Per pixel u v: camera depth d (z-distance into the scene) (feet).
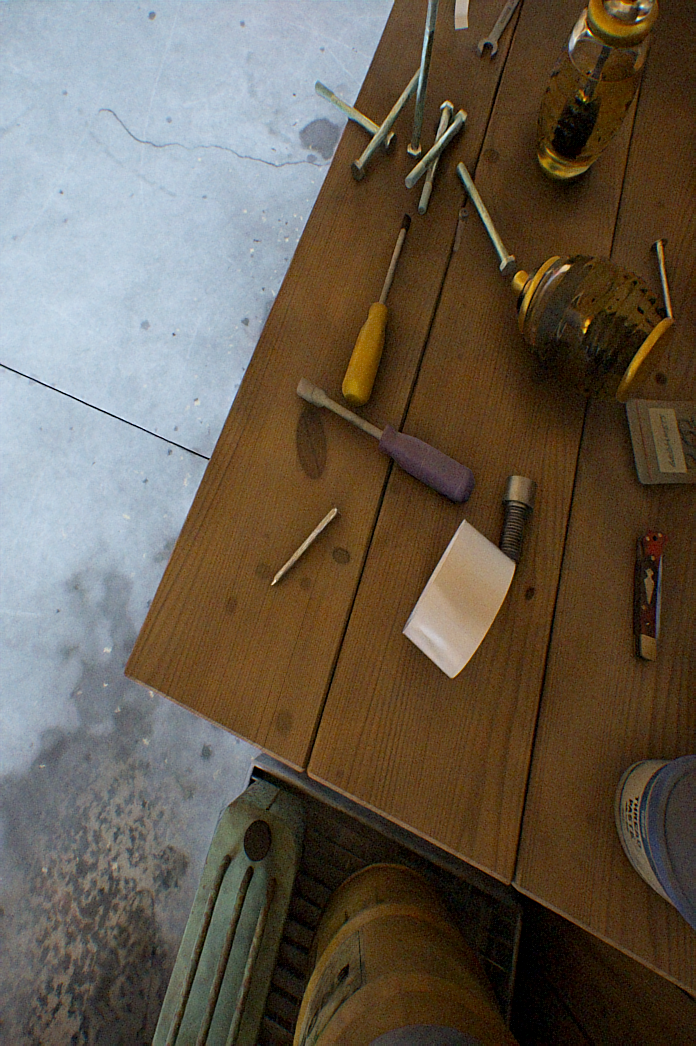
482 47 2.001
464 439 1.484
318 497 1.429
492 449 1.474
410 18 2.089
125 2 6.584
